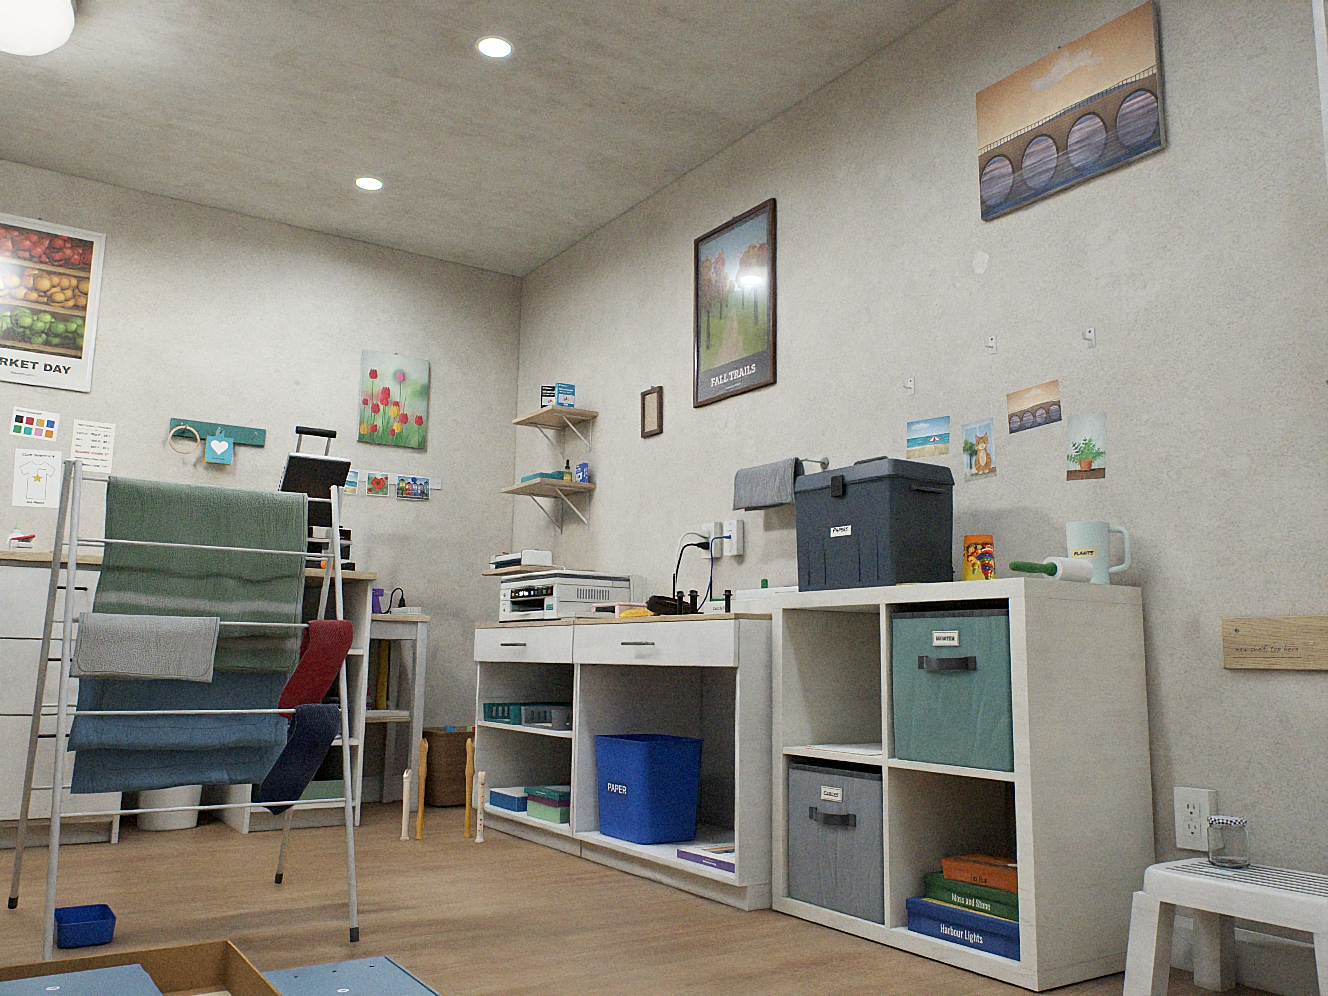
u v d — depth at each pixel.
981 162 2.801
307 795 3.745
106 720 2.414
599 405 4.411
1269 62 2.208
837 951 2.261
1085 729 2.154
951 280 2.877
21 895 2.650
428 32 3.146
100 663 2.217
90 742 2.391
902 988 2.009
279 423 4.449
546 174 4.059
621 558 4.150
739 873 2.612
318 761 2.371
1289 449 2.101
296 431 4.112
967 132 2.880
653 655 2.981
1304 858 2.005
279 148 3.882
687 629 2.858
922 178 3.003
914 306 2.982
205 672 2.336
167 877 2.893
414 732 4.233
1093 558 2.315
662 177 4.069
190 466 4.238
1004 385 2.696
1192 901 1.862
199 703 2.526
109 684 2.425
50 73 3.398
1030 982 2.003
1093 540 2.319
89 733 2.393
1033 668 2.088
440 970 2.078
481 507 4.908
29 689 3.299
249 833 3.624
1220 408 2.225
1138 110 2.429
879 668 2.862
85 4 3.032
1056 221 2.612
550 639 3.493
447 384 4.886
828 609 2.720
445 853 3.316
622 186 4.152
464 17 3.069
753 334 3.571
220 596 2.475
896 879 2.332
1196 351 2.281
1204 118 2.316
